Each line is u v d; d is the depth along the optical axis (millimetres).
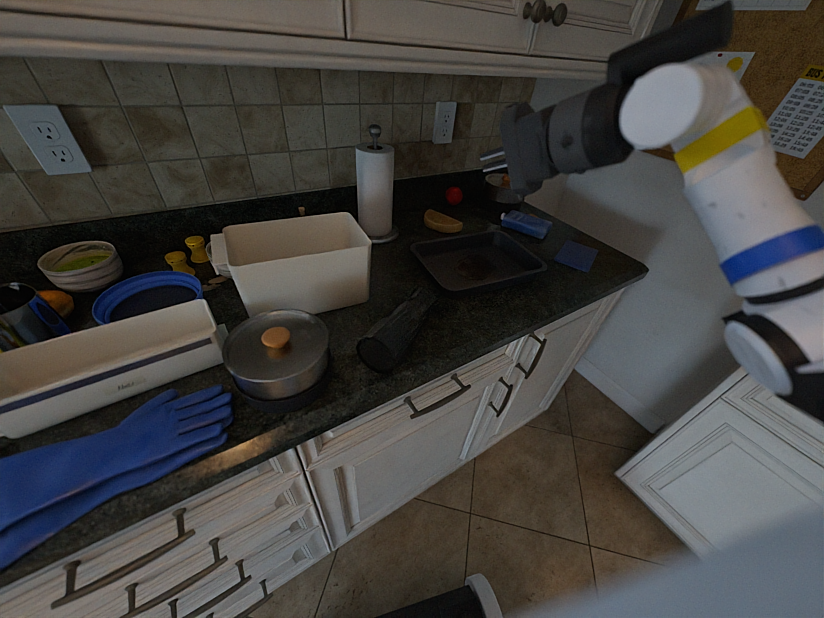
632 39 799
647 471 1208
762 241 302
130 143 669
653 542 1245
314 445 603
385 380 584
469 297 788
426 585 1090
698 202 330
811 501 837
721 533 1051
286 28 443
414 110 950
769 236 299
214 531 609
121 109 634
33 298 503
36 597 452
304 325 546
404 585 1085
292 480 634
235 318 666
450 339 675
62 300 614
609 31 744
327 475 712
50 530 374
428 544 1177
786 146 968
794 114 937
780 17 906
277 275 590
